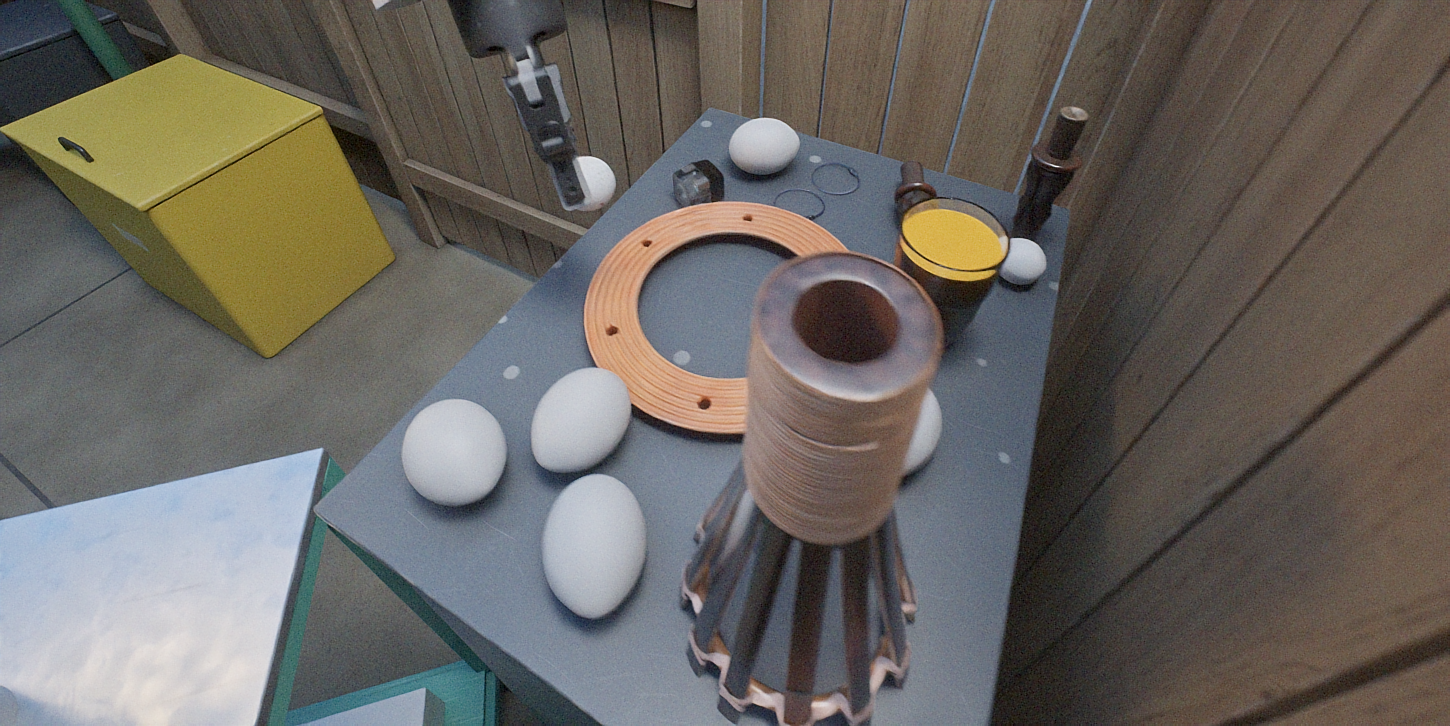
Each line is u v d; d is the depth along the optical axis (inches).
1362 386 9.90
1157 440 16.97
